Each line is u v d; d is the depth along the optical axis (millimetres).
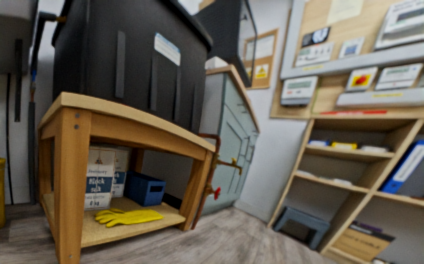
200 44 257
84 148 277
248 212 947
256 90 616
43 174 697
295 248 400
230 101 403
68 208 322
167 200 1021
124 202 707
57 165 296
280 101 474
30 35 254
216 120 456
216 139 440
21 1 156
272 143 636
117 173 700
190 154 415
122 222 484
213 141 501
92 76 250
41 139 599
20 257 415
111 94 281
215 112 447
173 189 785
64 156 270
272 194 710
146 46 235
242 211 975
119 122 284
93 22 182
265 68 475
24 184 766
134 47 231
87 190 546
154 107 320
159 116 349
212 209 861
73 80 300
